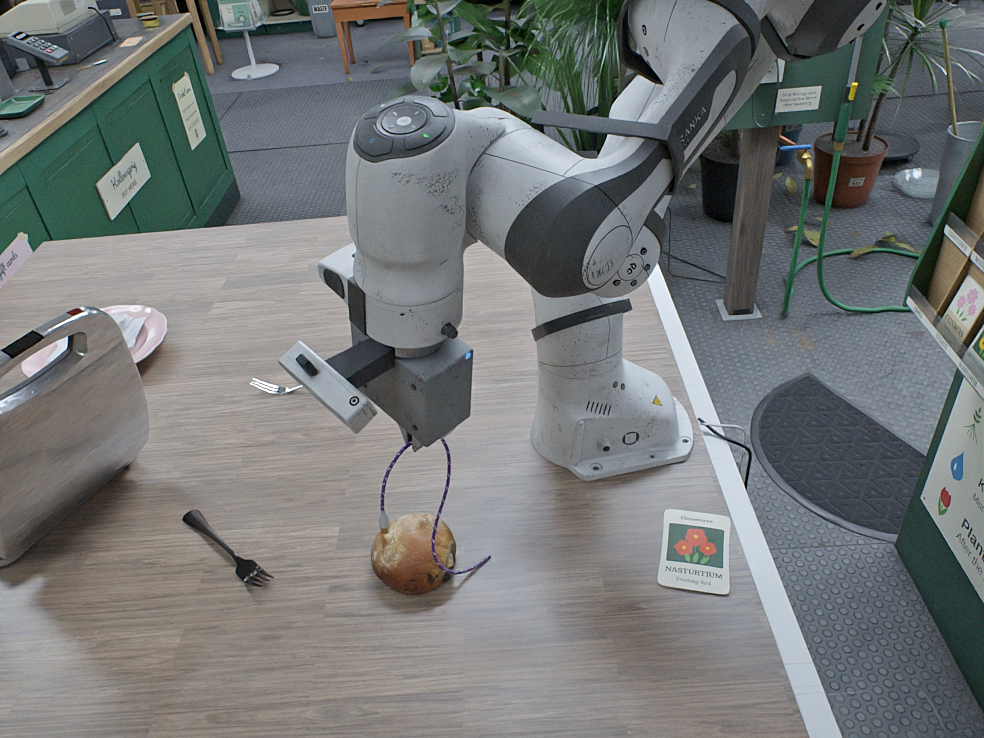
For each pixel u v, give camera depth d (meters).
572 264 0.541
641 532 0.946
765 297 2.958
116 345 0.944
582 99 3.184
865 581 1.917
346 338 1.341
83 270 1.631
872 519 2.062
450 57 2.635
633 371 1.032
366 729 0.776
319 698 0.807
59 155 2.523
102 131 2.794
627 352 1.241
